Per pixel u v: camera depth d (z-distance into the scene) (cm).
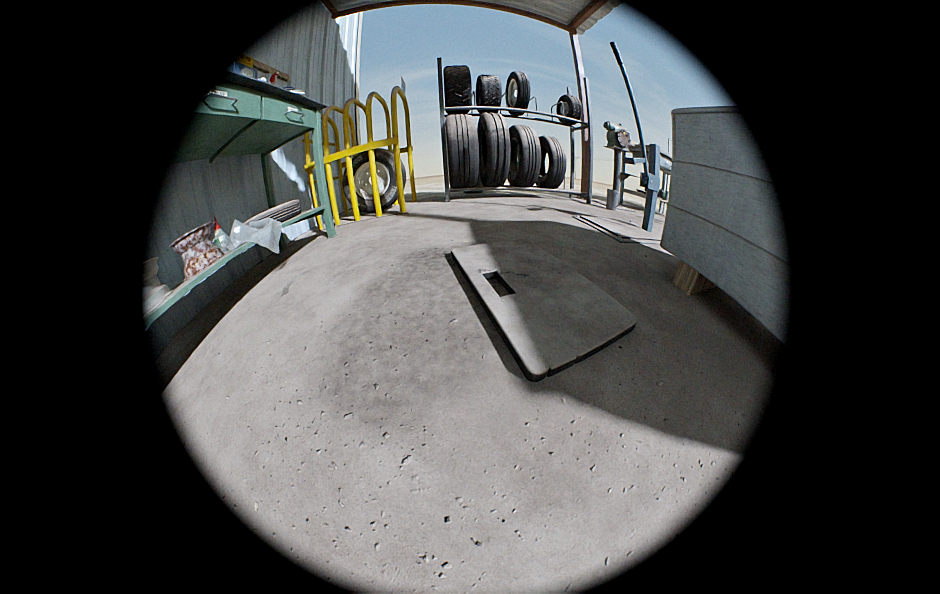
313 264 73.7
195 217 33.4
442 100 125.5
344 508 10.5
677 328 29.7
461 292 48.7
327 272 64.5
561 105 146.2
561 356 27.6
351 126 141.4
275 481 9.7
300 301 48.5
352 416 22.2
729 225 19.7
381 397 25.6
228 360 25.0
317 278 61.0
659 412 17.0
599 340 29.1
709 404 13.0
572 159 190.4
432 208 152.6
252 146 48.8
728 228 20.2
